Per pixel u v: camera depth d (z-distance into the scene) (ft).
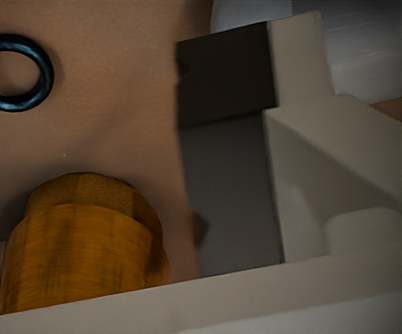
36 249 1.318
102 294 1.278
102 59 1.244
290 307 0.232
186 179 0.361
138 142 1.327
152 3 1.183
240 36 0.385
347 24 1.059
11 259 1.348
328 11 1.066
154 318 0.241
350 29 1.058
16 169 1.380
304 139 0.330
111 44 1.227
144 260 1.328
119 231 1.322
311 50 0.367
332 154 0.319
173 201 1.392
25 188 1.402
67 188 1.362
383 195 0.301
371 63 1.065
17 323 0.252
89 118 1.308
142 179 1.370
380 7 1.054
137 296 0.250
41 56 1.233
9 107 1.277
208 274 0.375
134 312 0.245
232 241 0.369
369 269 0.238
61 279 1.284
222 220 0.366
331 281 0.237
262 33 0.383
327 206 0.331
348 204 0.319
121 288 1.291
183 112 0.359
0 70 1.270
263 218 0.365
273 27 0.384
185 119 0.356
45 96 1.268
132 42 1.223
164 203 1.396
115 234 1.318
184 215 1.408
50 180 1.385
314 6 1.073
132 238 1.327
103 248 1.305
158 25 1.203
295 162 0.340
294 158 0.339
